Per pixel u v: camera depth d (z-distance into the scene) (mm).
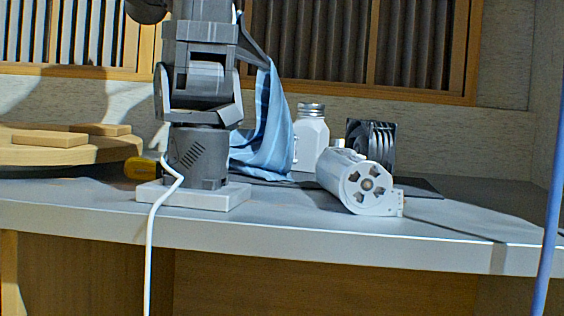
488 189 958
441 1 1115
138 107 1132
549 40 1038
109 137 931
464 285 1412
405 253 610
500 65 1140
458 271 609
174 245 626
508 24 1133
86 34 1173
